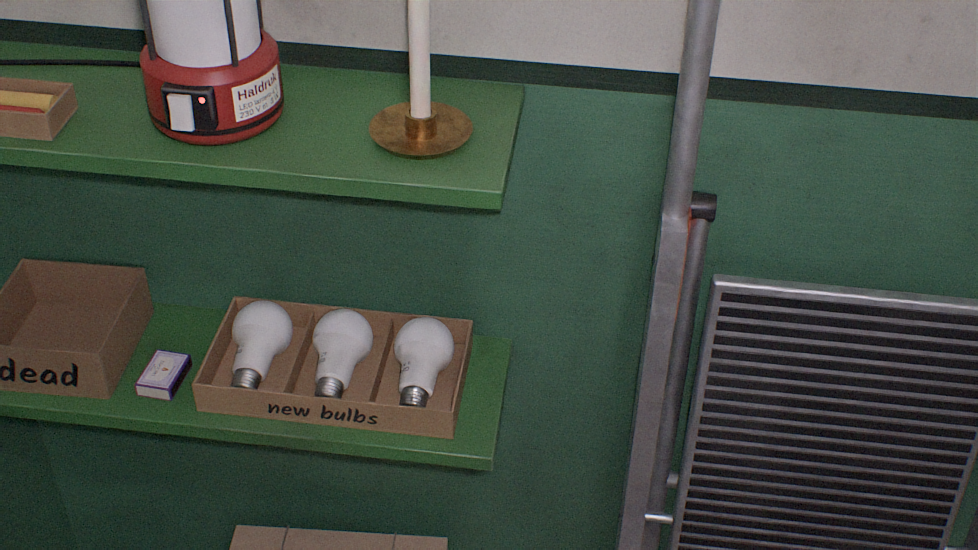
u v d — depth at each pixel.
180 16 0.817
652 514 1.126
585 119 0.986
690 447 1.070
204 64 0.842
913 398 1.008
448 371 1.114
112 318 1.164
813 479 1.068
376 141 0.877
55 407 1.067
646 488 1.078
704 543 1.124
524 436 1.251
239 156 0.870
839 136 0.964
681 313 1.056
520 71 0.964
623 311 1.119
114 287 1.159
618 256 1.076
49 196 1.120
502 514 1.342
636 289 1.099
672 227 0.938
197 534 1.446
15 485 1.308
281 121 0.912
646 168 1.010
